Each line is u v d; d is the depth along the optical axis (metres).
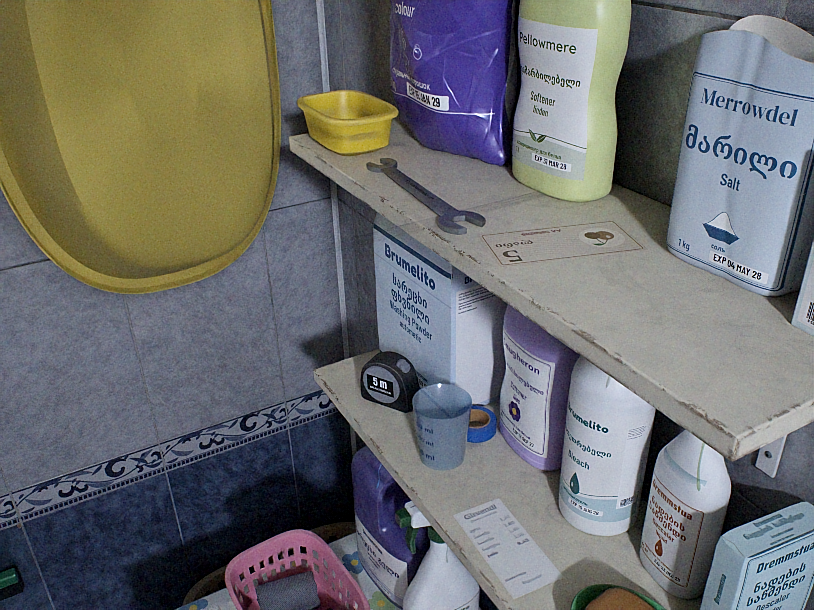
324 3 1.201
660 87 0.653
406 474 0.862
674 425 0.749
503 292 0.565
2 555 1.350
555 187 0.688
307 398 1.540
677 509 0.665
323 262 1.420
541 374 0.798
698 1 0.597
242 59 0.977
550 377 0.793
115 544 1.460
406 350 0.998
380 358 0.951
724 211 0.531
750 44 0.482
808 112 0.461
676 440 0.660
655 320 0.506
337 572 1.052
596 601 0.655
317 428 1.587
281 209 1.331
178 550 1.543
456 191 0.720
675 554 0.684
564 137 0.661
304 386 1.523
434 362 0.939
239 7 0.948
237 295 1.360
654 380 0.447
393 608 1.085
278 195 1.317
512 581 0.728
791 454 0.633
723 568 0.593
